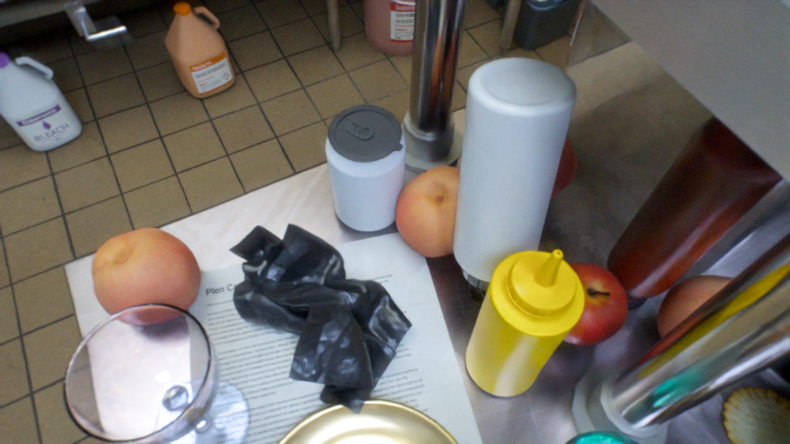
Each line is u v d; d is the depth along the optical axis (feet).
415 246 1.567
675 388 1.077
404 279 1.650
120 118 5.929
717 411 1.470
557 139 1.110
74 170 5.568
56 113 5.417
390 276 1.654
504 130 1.076
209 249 1.693
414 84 1.622
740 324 0.858
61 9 5.330
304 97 6.133
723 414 1.459
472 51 6.555
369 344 1.463
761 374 1.523
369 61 6.442
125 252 1.440
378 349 1.457
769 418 1.452
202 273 1.650
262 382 1.486
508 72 1.154
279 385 1.483
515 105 1.051
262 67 6.361
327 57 6.464
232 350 1.530
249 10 6.863
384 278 1.650
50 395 4.437
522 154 1.105
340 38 6.368
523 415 1.454
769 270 0.790
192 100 6.080
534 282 1.076
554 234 1.740
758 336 0.842
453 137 1.903
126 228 5.233
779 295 0.775
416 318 1.587
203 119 5.943
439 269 1.670
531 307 1.064
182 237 1.713
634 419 1.266
